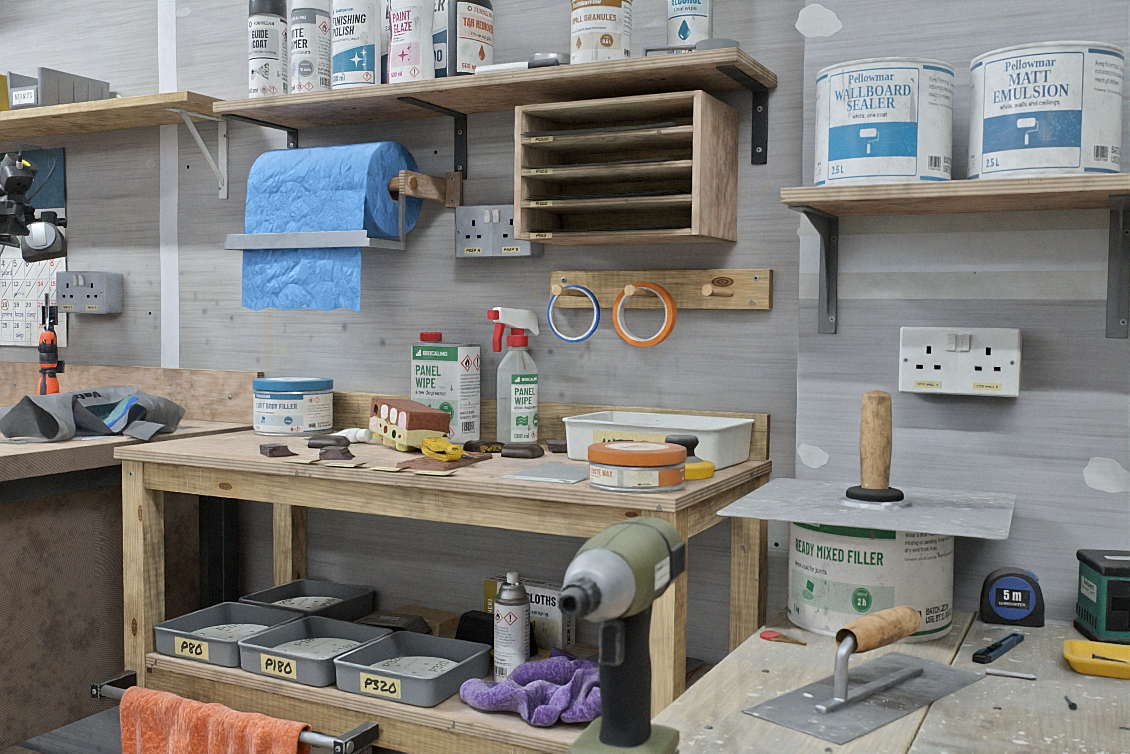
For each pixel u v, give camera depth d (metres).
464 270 1.870
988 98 1.253
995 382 1.375
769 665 1.179
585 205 1.587
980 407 1.428
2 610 1.683
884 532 1.257
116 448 1.702
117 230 2.243
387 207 1.772
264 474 1.588
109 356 2.269
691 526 1.369
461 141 1.855
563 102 1.588
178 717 1.575
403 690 1.502
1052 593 1.399
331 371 2.009
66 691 1.791
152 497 1.717
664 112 1.613
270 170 1.817
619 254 1.738
